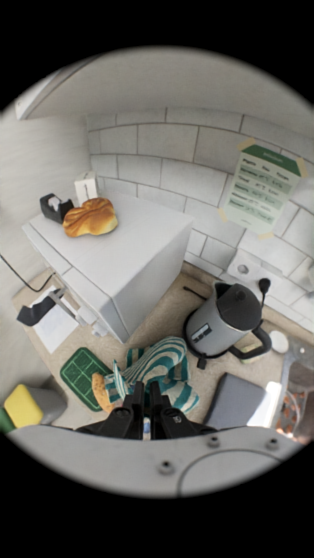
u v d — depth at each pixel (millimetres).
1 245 327
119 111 267
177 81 99
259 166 229
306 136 123
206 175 317
